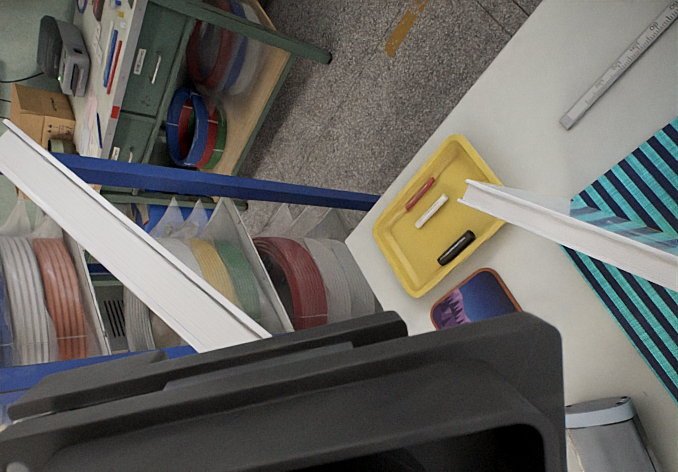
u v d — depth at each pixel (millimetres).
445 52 1483
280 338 100
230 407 81
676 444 476
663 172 463
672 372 472
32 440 82
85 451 79
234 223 1033
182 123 2332
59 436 82
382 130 1708
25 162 202
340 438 66
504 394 67
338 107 1872
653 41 459
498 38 1348
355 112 1803
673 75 452
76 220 185
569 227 341
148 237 171
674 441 478
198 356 101
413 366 80
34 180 197
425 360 79
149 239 171
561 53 527
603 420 487
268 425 74
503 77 581
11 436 83
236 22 1588
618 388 513
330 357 84
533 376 81
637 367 497
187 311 160
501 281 603
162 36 1543
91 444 81
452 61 1467
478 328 81
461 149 627
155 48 1566
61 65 1787
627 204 489
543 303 567
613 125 494
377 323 95
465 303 646
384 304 766
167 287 165
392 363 79
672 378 472
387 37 1653
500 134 590
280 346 96
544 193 555
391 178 1696
